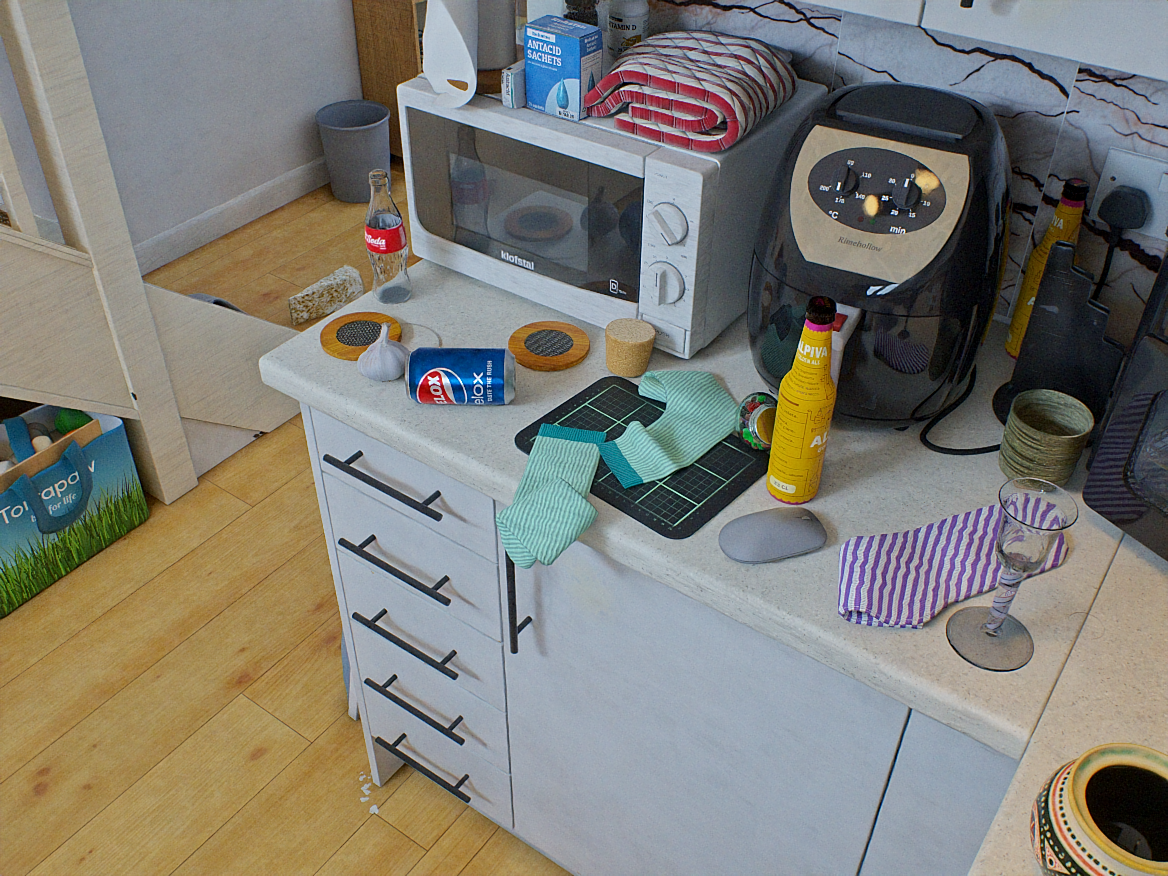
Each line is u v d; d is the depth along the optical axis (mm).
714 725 1221
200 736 1982
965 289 1086
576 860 1598
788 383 1053
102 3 2844
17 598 2205
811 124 1102
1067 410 1129
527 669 1398
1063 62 1202
